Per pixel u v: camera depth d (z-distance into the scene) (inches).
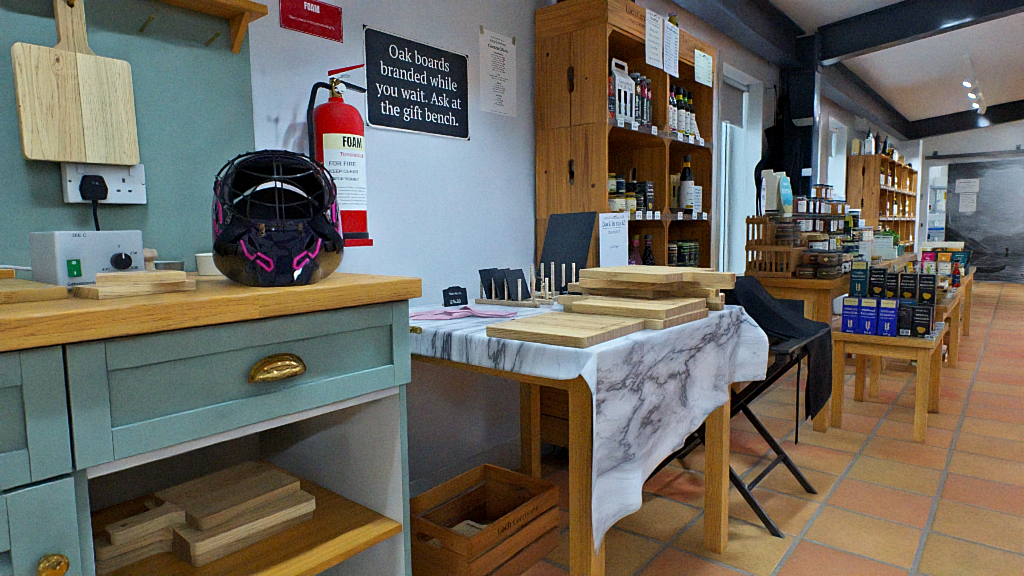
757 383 75.68
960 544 74.12
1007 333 211.27
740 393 77.16
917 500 85.98
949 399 134.56
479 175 89.20
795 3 161.67
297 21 65.87
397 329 47.16
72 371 31.01
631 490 51.13
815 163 187.29
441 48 81.87
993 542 74.47
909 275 114.46
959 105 320.49
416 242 80.57
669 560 71.59
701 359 62.30
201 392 36.31
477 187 89.00
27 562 29.98
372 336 45.76
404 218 78.80
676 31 103.69
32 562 30.14
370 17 73.20
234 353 37.73
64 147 47.57
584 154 91.34
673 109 107.82
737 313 70.04
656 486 91.92
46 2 48.44
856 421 120.45
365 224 66.42
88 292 35.39
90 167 49.90
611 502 50.19
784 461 90.74
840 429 116.18
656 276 61.73
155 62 54.67
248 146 61.58
